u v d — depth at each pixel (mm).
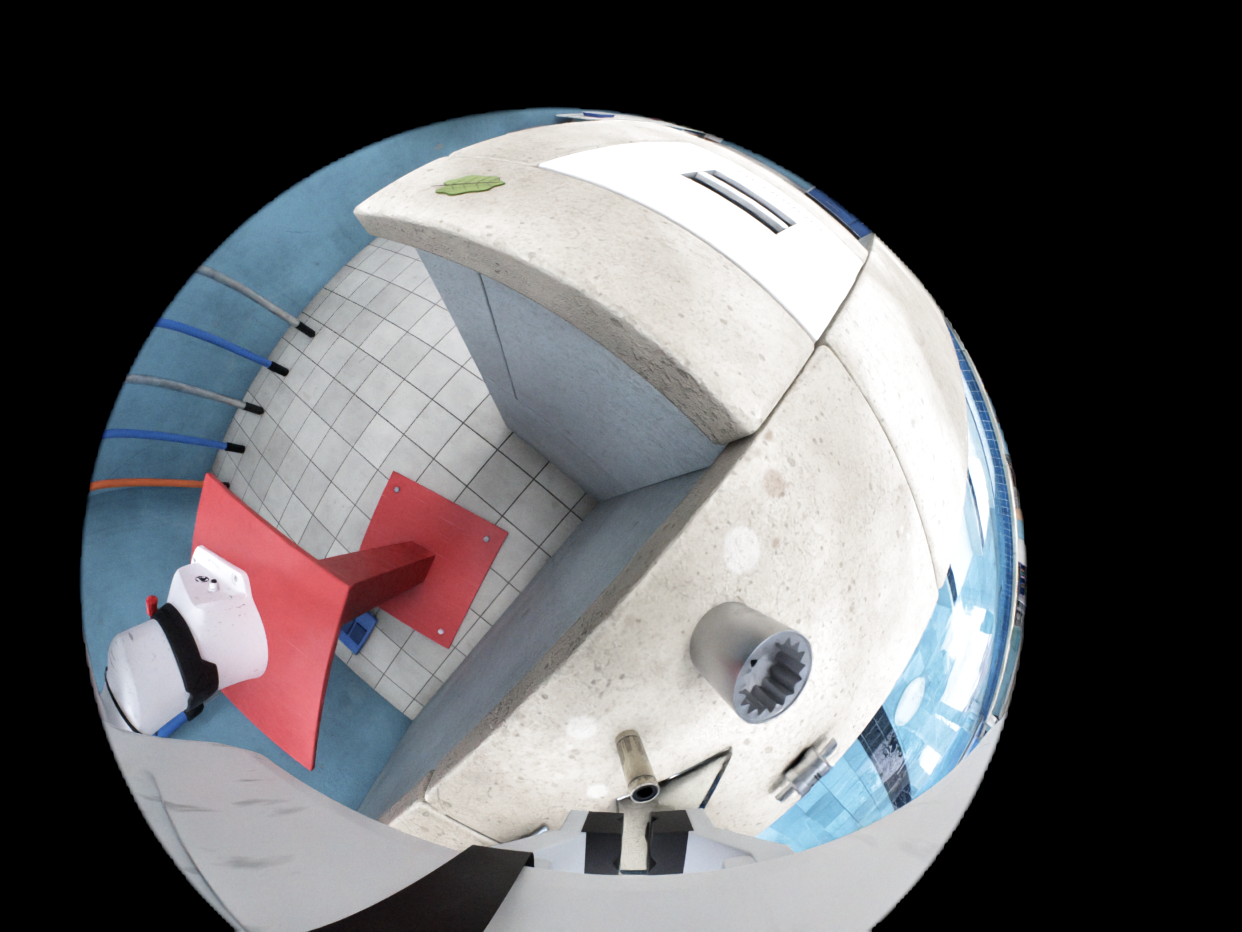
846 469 140
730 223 102
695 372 134
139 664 99
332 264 672
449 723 448
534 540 994
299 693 308
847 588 155
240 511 263
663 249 114
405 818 189
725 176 80
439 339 855
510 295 206
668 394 170
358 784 709
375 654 1066
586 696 164
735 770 180
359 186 322
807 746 180
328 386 869
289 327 786
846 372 126
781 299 118
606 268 119
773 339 125
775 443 139
